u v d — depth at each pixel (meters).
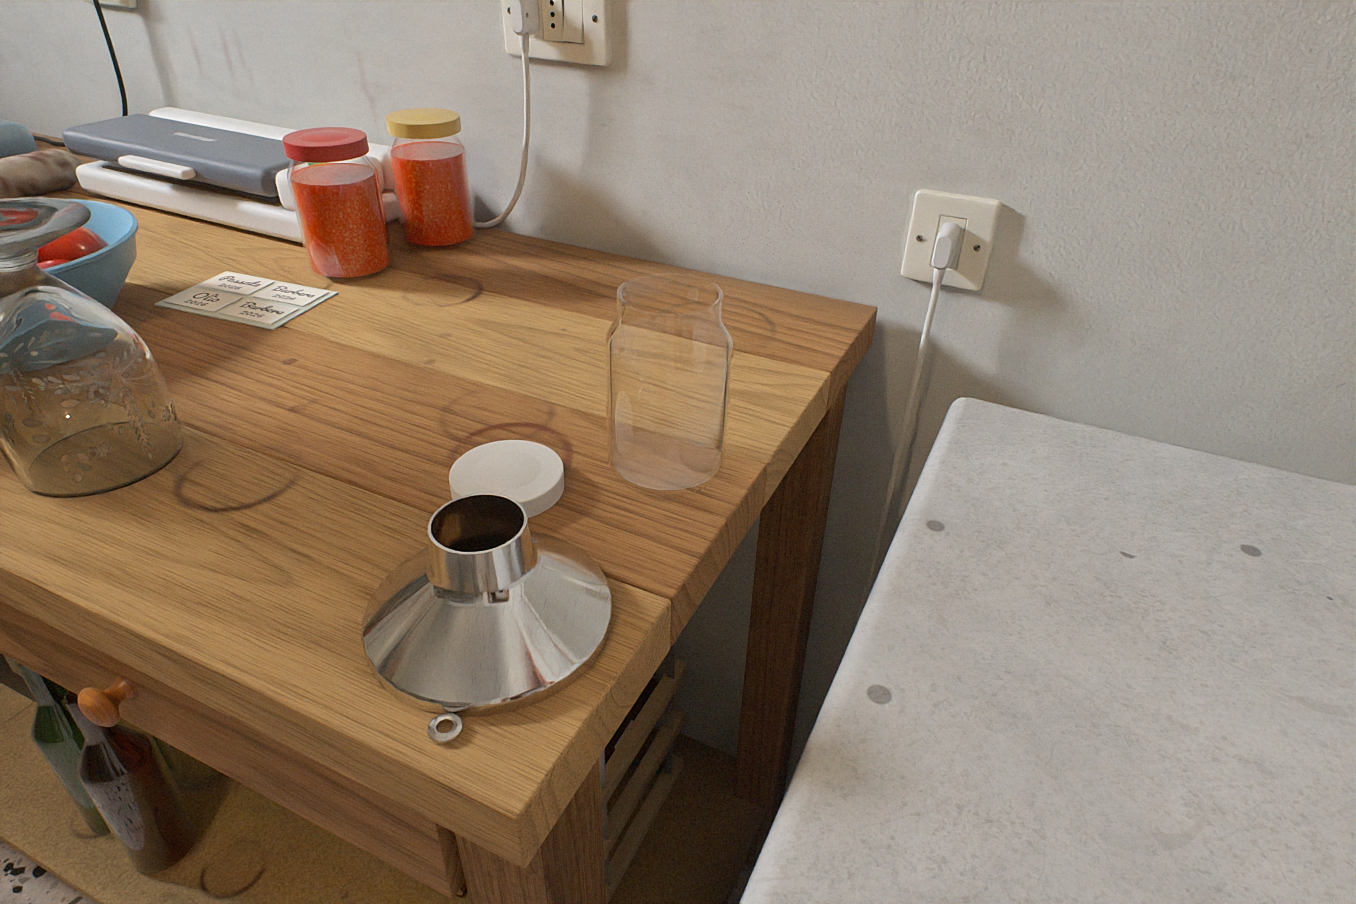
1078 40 0.631
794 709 1.092
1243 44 0.592
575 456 0.574
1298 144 0.606
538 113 0.862
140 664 0.456
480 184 0.939
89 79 1.138
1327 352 0.662
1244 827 0.390
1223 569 0.538
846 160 0.749
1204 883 0.368
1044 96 0.658
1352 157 0.597
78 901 1.192
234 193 0.907
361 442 0.583
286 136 0.762
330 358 0.683
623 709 0.436
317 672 0.414
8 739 1.233
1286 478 0.624
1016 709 0.442
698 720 1.259
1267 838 0.386
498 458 0.543
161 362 0.671
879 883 0.363
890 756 0.416
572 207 0.901
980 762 0.415
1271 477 0.624
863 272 0.794
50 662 0.601
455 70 0.880
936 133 0.706
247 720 0.430
